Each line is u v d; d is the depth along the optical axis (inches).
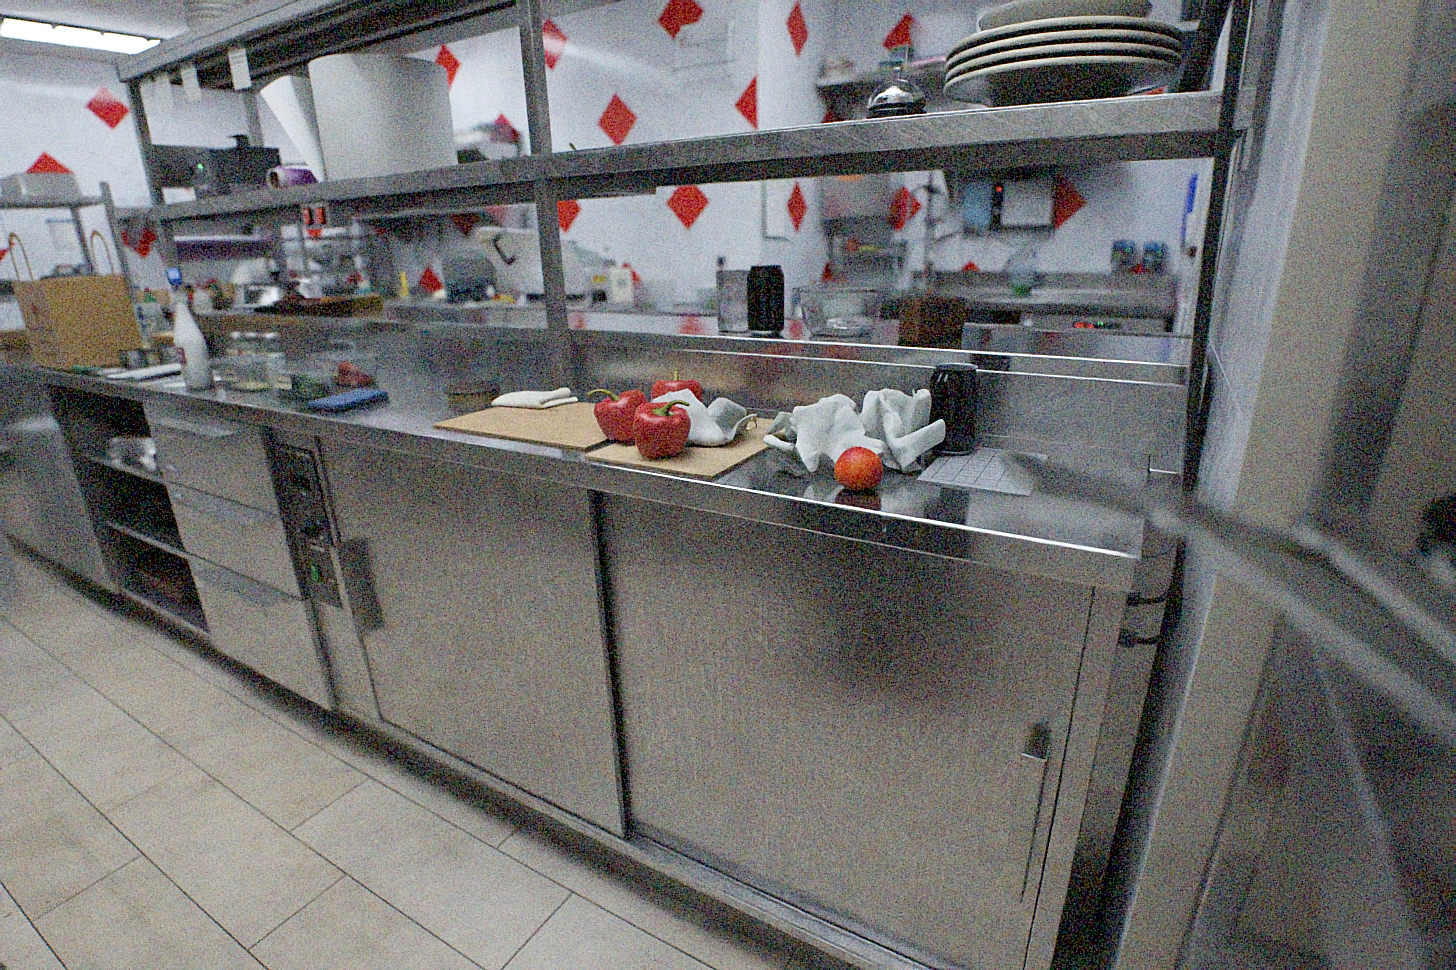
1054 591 30.06
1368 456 17.27
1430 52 14.08
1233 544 8.94
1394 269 15.95
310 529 57.04
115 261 189.85
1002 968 37.50
